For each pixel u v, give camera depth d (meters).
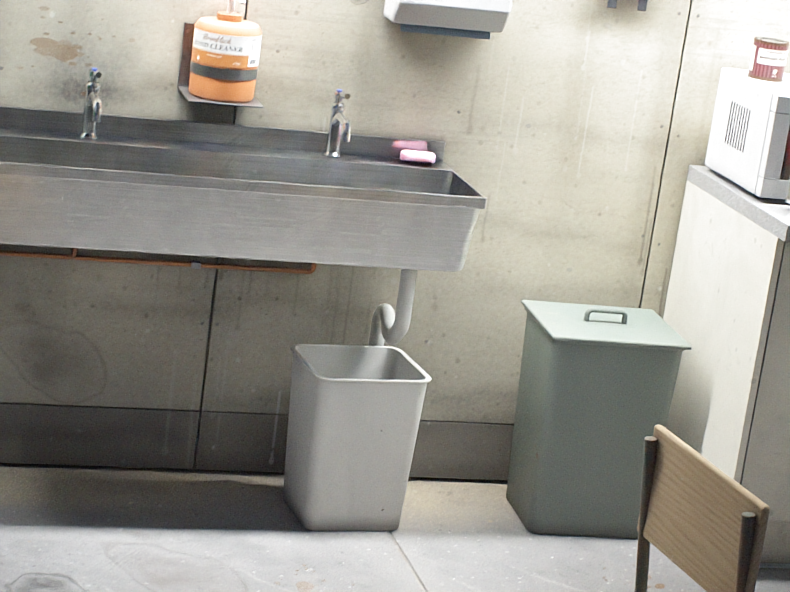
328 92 5.266
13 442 5.317
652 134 5.516
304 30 5.206
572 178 5.495
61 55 5.069
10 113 5.068
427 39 5.291
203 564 4.905
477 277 5.507
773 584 5.260
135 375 5.348
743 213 5.226
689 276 5.519
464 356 5.561
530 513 5.367
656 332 5.358
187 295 5.323
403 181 5.263
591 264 5.577
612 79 5.445
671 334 5.359
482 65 5.347
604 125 5.476
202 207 4.856
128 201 4.808
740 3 5.475
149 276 5.284
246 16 5.164
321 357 5.324
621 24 5.409
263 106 5.050
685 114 5.524
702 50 5.485
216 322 5.362
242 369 5.416
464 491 5.602
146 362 5.345
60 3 5.039
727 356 5.267
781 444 5.199
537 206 5.493
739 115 5.330
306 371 5.171
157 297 5.304
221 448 5.462
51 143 5.018
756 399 5.147
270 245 4.932
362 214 4.957
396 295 5.464
